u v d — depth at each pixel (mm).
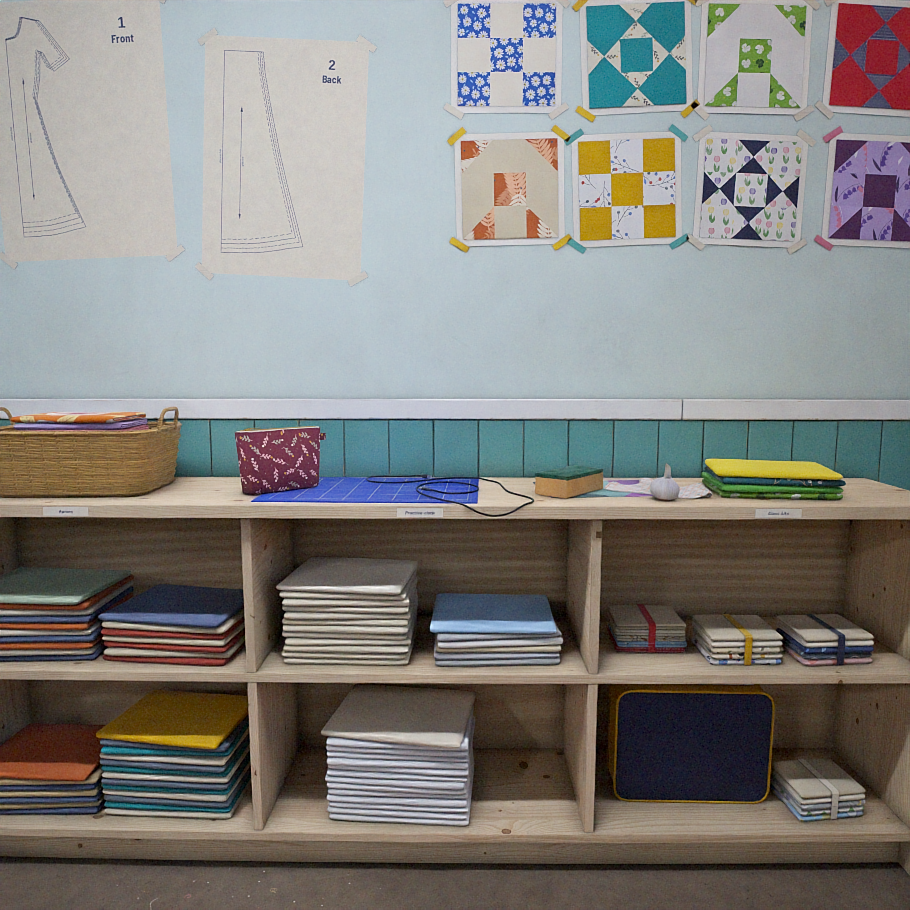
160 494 1461
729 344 1668
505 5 1576
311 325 1671
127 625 1445
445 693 1645
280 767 1591
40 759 1532
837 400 1670
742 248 1641
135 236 1647
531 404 1676
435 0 1579
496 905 1378
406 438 1693
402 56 1595
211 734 1484
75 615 1448
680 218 1633
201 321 1672
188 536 1713
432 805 1464
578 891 1415
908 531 1467
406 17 1584
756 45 1582
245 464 1436
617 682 1404
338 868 1481
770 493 1414
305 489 1509
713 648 1439
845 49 1581
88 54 1598
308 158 1622
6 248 1653
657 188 1622
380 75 1600
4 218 1644
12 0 1585
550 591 1722
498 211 1632
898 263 1642
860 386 1678
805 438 1685
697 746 1524
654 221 1631
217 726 1517
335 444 1696
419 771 1458
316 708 1764
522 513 1345
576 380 1682
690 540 1704
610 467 1698
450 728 1486
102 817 1489
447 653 1440
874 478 1696
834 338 1664
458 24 1582
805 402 1670
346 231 1642
